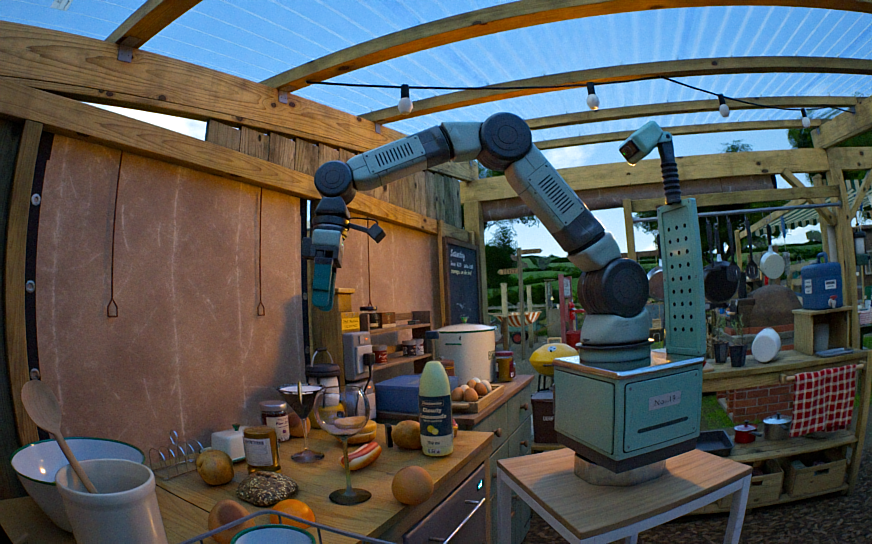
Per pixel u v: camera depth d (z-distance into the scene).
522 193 0.876
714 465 0.725
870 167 1.844
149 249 0.929
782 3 0.767
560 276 6.779
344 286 1.680
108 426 0.753
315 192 1.476
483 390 1.507
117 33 0.753
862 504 1.250
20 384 0.535
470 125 0.837
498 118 0.832
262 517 0.622
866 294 7.130
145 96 0.860
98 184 0.795
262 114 1.249
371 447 0.950
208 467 0.715
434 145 0.830
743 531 1.542
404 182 2.100
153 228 0.943
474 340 1.922
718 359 2.066
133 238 0.887
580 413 0.809
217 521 0.492
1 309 0.536
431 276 2.389
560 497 0.723
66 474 0.346
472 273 2.703
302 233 1.480
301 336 1.433
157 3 0.680
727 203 2.078
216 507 0.512
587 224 0.846
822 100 1.560
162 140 0.916
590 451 0.776
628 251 2.266
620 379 0.694
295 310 1.419
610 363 0.796
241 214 1.230
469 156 0.859
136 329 0.873
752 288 5.084
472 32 1.088
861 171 13.243
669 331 0.833
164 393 0.920
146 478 0.412
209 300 1.097
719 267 2.123
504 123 0.830
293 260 1.431
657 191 2.512
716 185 2.361
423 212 2.263
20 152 0.563
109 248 0.822
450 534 0.792
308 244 0.793
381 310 1.908
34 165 0.598
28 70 0.551
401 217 2.022
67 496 0.295
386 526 0.642
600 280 0.830
